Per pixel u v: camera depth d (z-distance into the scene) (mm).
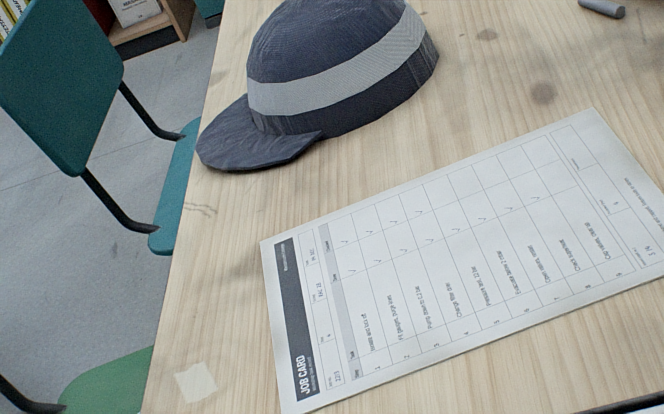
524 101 842
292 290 753
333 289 735
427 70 934
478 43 954
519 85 865
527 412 578
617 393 564
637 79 804
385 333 675
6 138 3208
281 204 859
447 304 674
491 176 771
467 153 813
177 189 1546
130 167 2701
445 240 730
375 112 908
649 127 748
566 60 868
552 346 611
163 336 772
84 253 2425
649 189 689
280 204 860
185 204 923
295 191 867
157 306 2125
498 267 684
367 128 906
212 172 952
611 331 602
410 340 660
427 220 758
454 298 676
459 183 780
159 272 2228
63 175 2823
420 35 934
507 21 967
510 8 986
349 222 795
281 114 919
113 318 2152
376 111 909
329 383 657
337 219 805
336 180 856
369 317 694
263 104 928
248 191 898
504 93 864
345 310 710
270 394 673
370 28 898
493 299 661
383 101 909
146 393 725
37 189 2815
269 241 817
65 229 2561
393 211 784
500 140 809
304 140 910
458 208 755
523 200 733
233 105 1027
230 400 684
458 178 786
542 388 588
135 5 3301
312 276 757
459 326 653
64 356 2109
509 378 604
